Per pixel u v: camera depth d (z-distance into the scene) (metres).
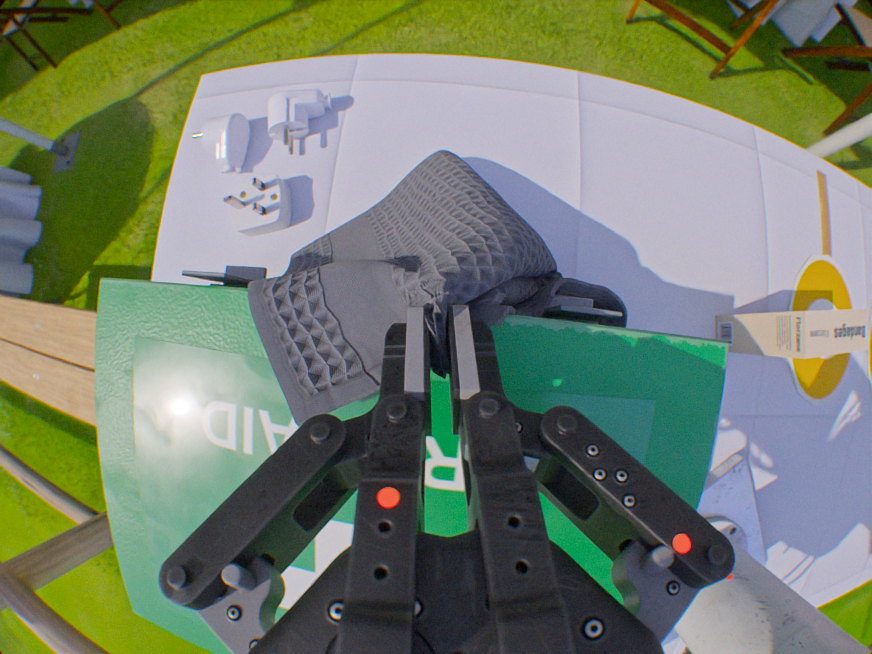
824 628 0.101
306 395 0.139
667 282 0.288
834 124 0.856
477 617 0.056
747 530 0.264
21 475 0.775
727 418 0.284
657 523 0.066
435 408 0.154
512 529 0.064
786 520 0.277
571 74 0.292
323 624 0.055
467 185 0.214
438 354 0.115
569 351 0.151
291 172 0.307
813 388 0.273
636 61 1.001
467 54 1.036
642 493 0.071
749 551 0.263
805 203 0.276
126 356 0.164
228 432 0.160
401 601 0.054
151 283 0.163
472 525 0.082
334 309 0.151
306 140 0.306
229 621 0.057
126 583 0.167
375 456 0.081
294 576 0.158
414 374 0.100
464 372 0.101
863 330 0.170
